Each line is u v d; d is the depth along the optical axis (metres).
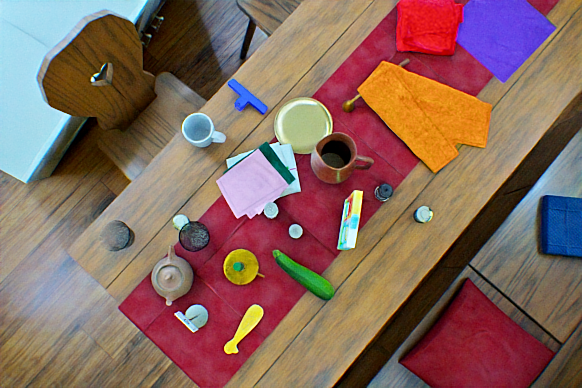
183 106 1.805
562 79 1.509
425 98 1.490
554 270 1.705
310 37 1.536
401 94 1.475
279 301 1.407
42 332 2.130
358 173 1.464
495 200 2.176
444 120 1.479
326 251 1.428
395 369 1.658
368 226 1.443
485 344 1.591
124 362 2.109
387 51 1.523
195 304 1.407
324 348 1.390
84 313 2.142
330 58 1.524
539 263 1.709
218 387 1.372
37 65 1.516
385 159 1.470
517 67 1.515
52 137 1.538
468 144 1.474
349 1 1.553
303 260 1.425
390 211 1.449
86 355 2.114
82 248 1.438
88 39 1.367
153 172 1.472
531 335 1.672
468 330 1.602
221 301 1.408
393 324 2.075
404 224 1.443
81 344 2.121
